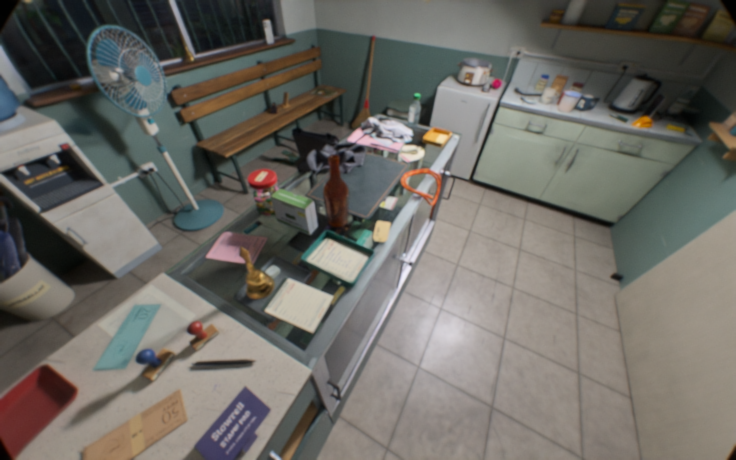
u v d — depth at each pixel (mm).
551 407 1326
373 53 2788
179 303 661
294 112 2649
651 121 1762
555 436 1245
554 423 1280
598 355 1514
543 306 1720
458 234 2149
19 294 1382
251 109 2562
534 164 2206
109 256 1631
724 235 1231
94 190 1442
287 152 2910
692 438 1029
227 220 2162
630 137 1809
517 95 2132
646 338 1413
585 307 1727
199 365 558
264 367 566
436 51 2503
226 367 563
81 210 1438
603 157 1950
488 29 2222
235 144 2159
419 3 2333
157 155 1981
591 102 2083
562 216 2356
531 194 2382
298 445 811
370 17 2585
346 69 3042
